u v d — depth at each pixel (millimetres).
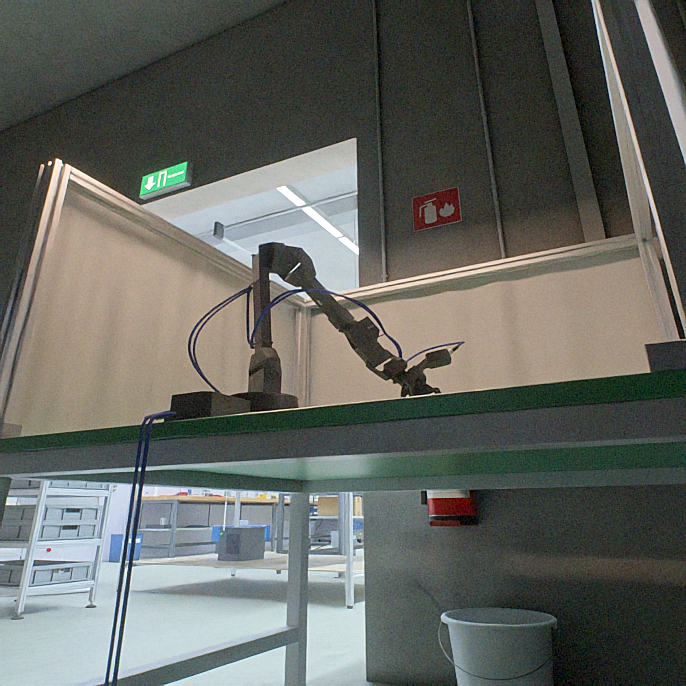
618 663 1545
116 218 1500
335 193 5412
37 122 4289
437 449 652
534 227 2130
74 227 1374
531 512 1779
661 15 2216
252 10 3449
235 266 1816
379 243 2428
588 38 2330
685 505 1607
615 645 1563
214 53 3542
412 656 1782
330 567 3571
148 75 3806
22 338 1148
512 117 2357
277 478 1742
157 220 1558
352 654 2168
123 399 1401
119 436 884
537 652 1444
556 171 2174
